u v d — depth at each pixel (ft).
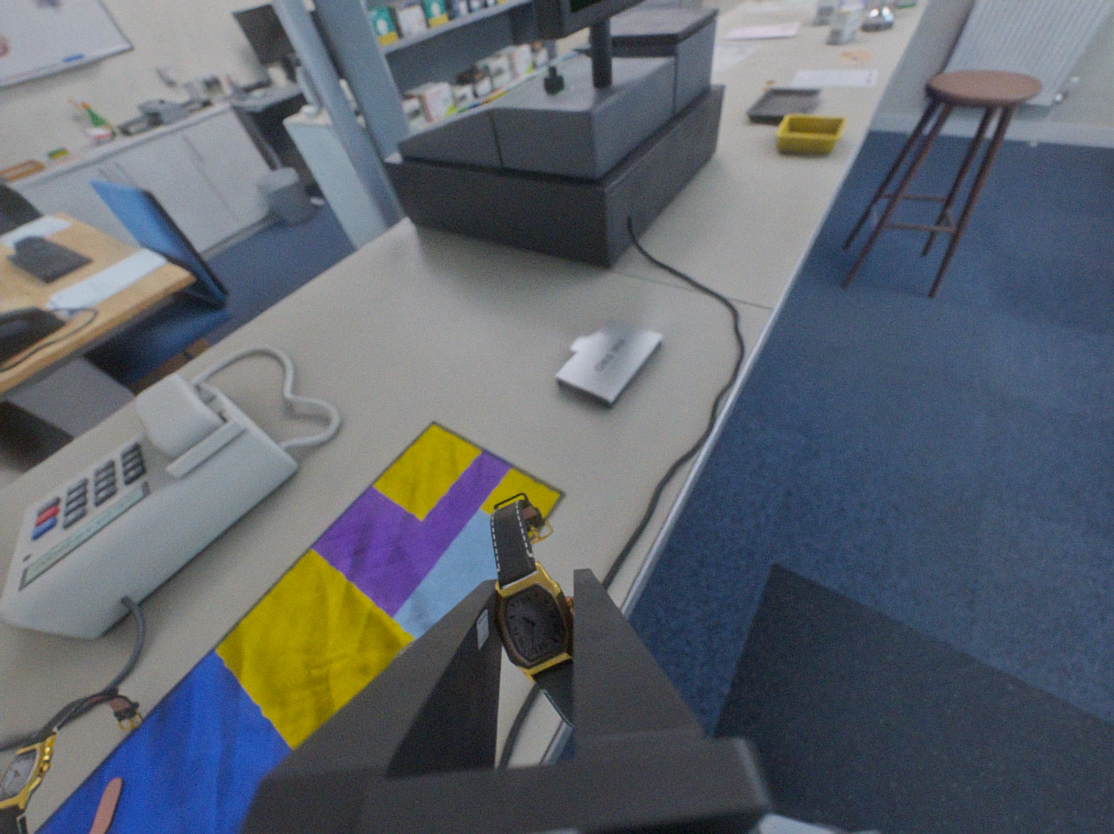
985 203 7.233
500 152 1.790
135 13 8.393
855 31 3.746
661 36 1.790
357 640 1.009
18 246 5.053
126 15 8.305
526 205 1.848
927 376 5.059
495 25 7.344
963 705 3.106
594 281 1.840
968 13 7.775
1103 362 4.860
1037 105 8.114
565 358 1.551
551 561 1.076
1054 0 6.930
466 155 1.889
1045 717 2.999
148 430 1.127
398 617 1.032
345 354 1.737
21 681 1.047
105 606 1.062
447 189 2.047
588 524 1.127
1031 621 3.377
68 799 0.872
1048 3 6.985
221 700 0.960
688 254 1.881
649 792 0.165
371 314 1.901
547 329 1.671
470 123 1.752
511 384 1.501
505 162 1.801
